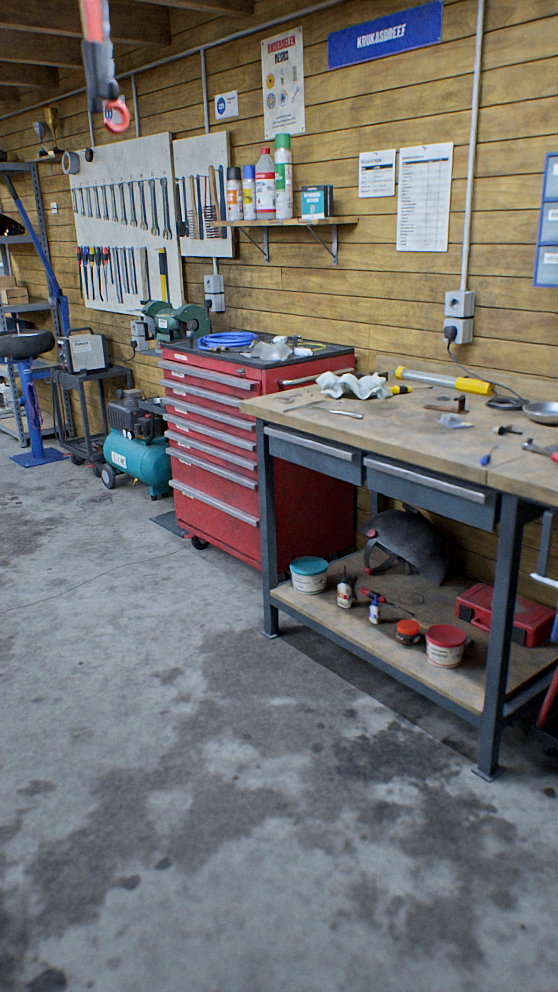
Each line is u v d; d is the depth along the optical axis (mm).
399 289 2525
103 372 4198
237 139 2986
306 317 2938
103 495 4034
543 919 1543
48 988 1438
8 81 3863
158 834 1791
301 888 1634
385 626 2290
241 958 1484
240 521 2823
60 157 4045
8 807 1890
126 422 3859
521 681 2001
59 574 3140
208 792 1917
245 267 3162
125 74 3462
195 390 2781
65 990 1433
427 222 2351
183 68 3142
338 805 1860
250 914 1577
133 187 3623
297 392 2396
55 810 1875
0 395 5768
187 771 1992
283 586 2560
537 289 2121
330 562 2765
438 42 2164
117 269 3971
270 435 2305
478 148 2151
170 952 1501
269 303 3100
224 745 2086
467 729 2117
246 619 2737
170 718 2207
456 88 2157
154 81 3332
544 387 2160
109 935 1541
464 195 2229
